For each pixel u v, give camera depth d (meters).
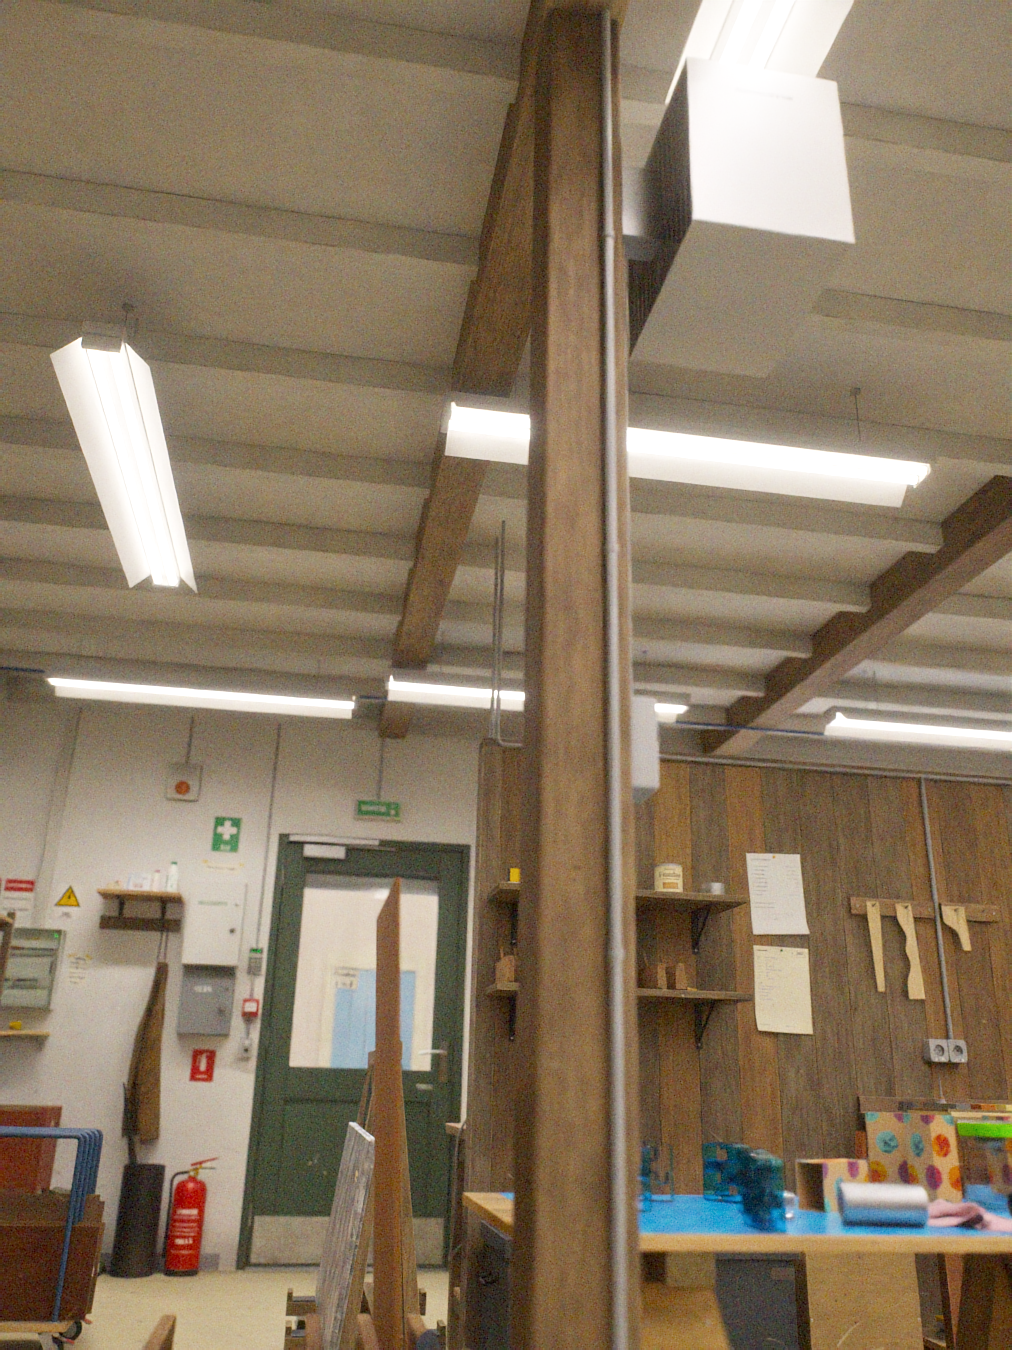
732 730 6.286
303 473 3.870
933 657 5.418
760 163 1.844
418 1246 5.604
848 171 2.663
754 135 1.864
